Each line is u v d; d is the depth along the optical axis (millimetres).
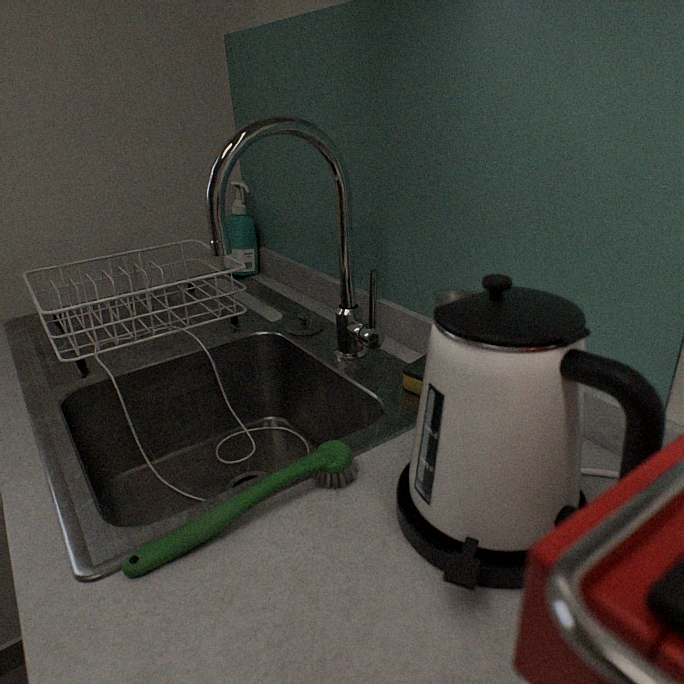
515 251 643
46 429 687
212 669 392
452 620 419
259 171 1144
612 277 550
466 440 417
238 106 1138
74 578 473
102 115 1044
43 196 1033
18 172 997
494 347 382
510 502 421
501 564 447
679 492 210
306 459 547
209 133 1174
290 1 885
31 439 673
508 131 604
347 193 726
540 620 206
